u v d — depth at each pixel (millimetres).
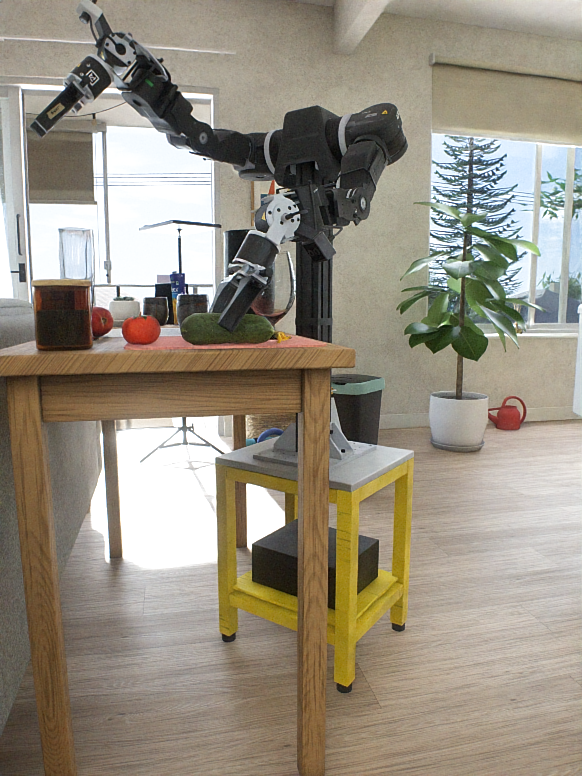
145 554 1860
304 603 896
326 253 898
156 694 1178
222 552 1336
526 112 3644
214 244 3388
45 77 3047
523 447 3263
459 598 1576
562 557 1825
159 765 988
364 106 3434
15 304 1728
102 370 749
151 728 1079
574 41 3663
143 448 3246
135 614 1493
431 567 1768
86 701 1152
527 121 3655
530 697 1162
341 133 1125
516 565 1774
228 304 816
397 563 1390
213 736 1060
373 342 3672
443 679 1227
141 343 842
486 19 3425
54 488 1320
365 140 1080
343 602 1153
